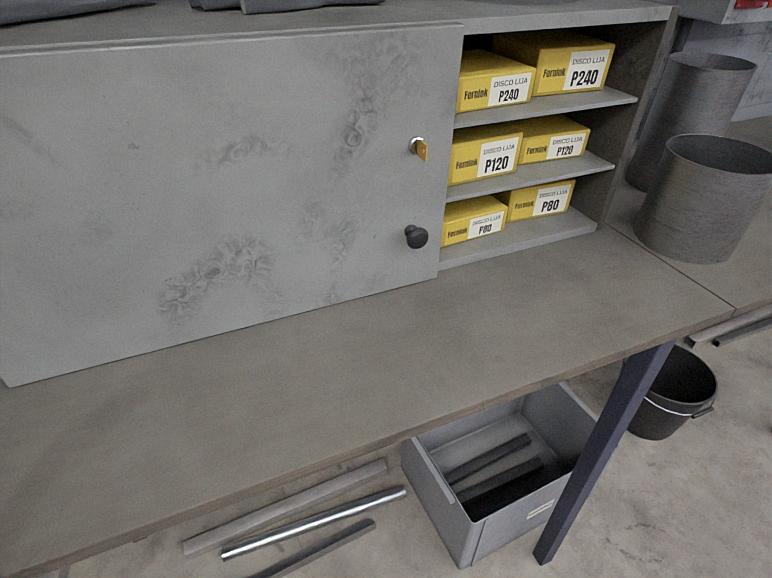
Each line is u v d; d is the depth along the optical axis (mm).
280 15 559
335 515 1393
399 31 520
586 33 818
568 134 813
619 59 771
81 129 454
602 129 834
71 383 598
